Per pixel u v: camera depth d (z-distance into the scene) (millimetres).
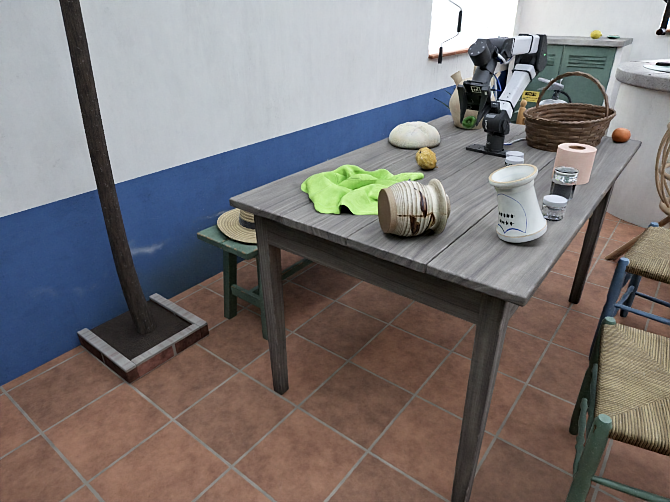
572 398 1656
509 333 1984
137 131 1876
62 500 1331
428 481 1374
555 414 1592
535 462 1427
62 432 1543
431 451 1465
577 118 1929
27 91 1537
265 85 2341
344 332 1999
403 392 1688
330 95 2761
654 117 2707
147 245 2062
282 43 2352
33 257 1698
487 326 1008
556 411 1604
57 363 1842
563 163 1403
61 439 1518
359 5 2740
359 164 1605
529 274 947
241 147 2331
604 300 2196
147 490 1356
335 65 2721
